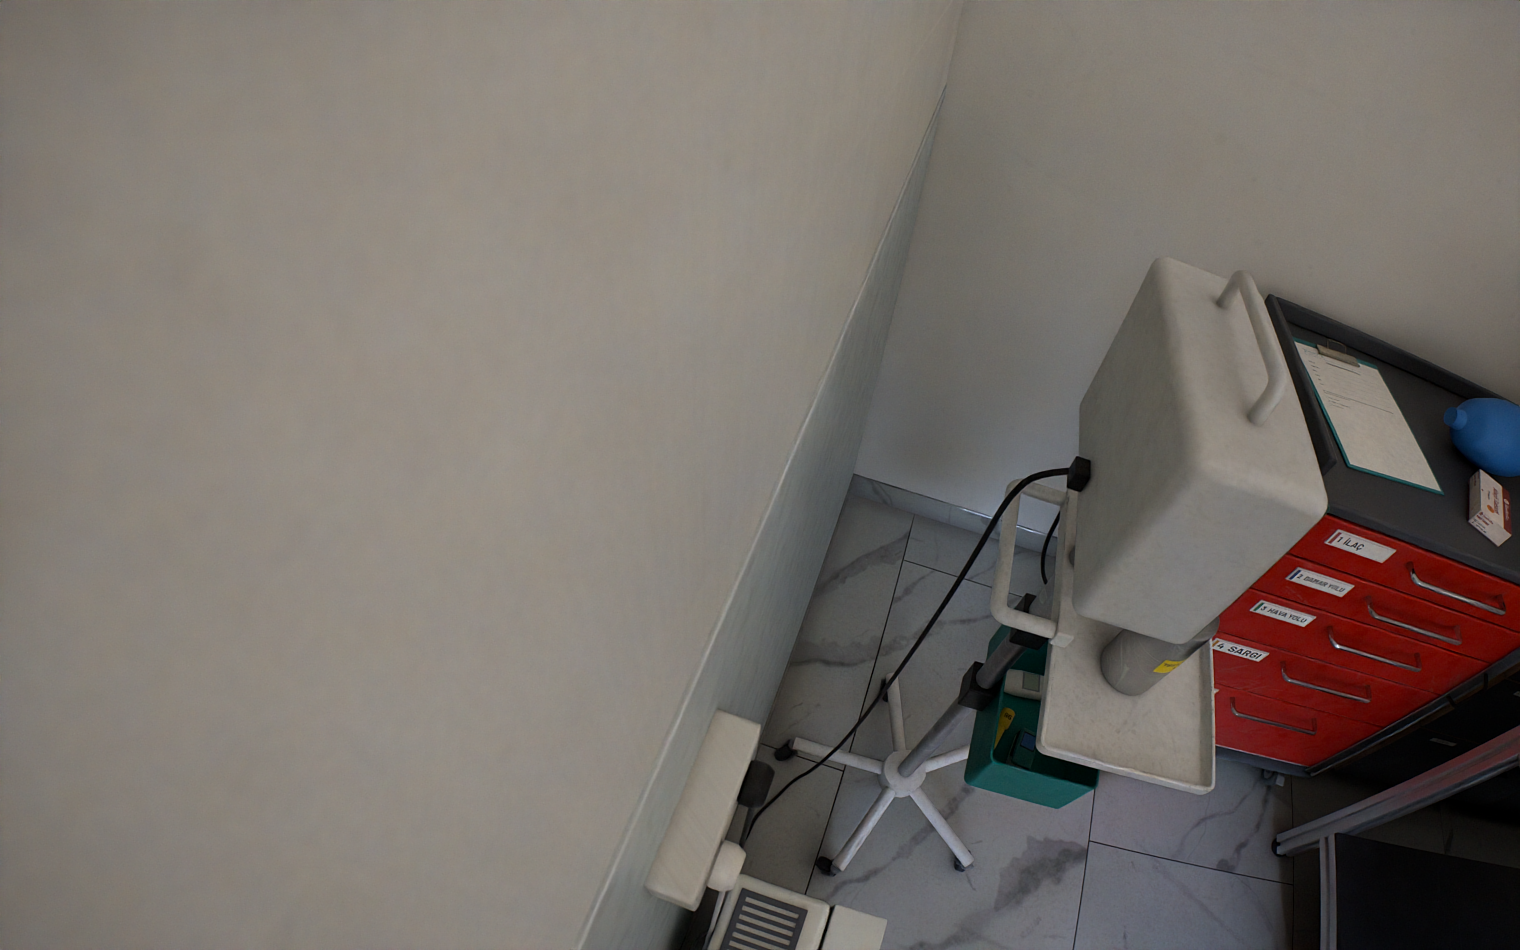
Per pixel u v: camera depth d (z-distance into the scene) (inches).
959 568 70.98
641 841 14.70
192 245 2.00
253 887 3.01
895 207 29.22
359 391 3.17
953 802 55.21
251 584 2.74
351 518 3.36
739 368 10.95
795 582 37.45
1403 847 42.51
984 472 67.46
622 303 5.98
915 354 59.98
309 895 3.54
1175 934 47.20
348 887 3.97
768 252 10.44
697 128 6.24
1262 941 46.09
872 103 15.61
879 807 50.80
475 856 6.04
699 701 16.84
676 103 5.60
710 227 7.55
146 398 2.00
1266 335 16.51
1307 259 40.18
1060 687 29.37
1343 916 39.38
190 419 2.22
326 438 3.03
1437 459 33.72
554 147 4.13
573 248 4.83
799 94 9.23
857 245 20.83
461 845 5.67
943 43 31.23
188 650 2.42
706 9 5.45
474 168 3.46
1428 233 34.60
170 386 2.09
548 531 5.91
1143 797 55.43
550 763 7.56
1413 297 38.07
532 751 6.90
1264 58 32.54
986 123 42.99
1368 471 32.12
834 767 56.93
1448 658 34.91
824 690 61.54
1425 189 32.85
